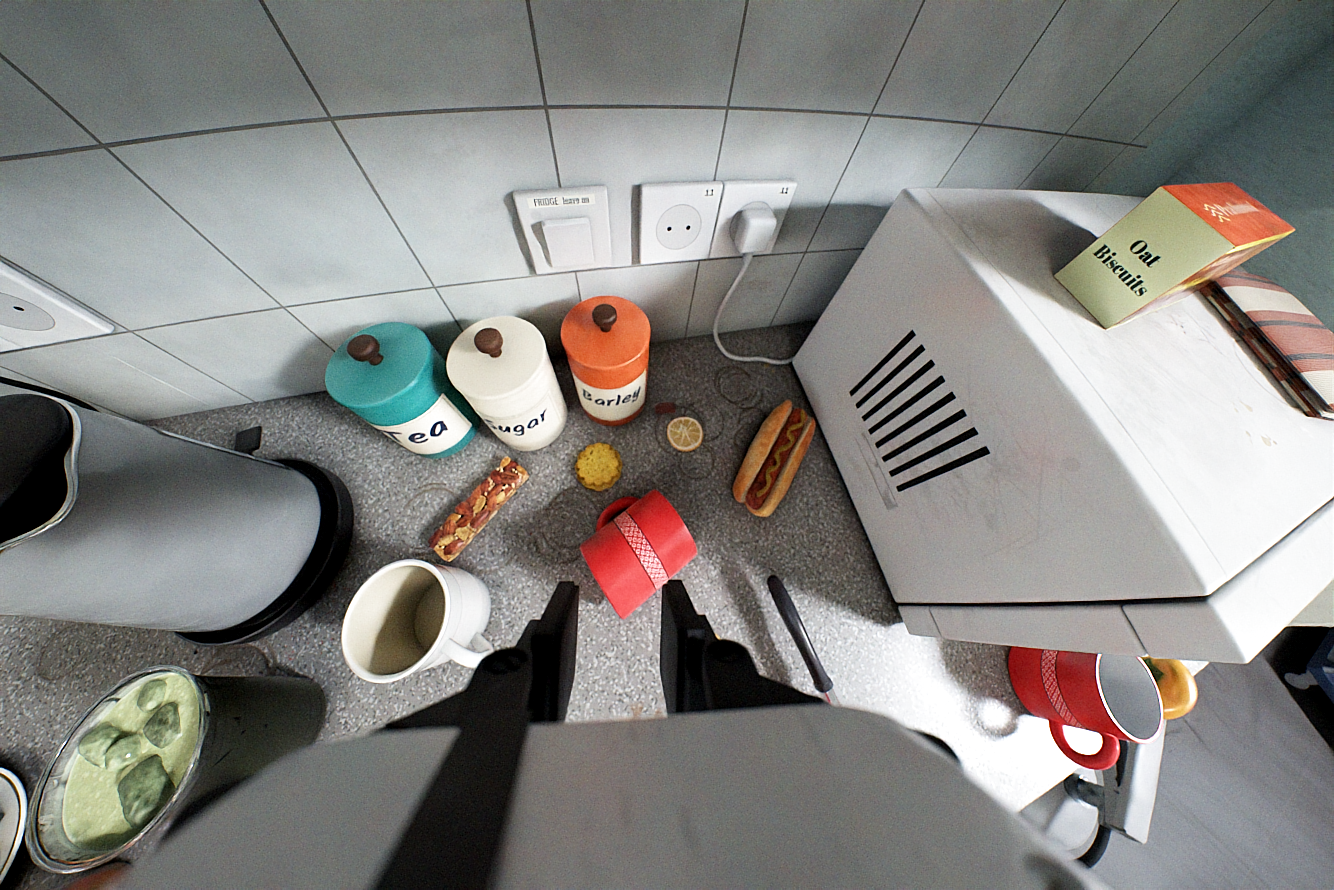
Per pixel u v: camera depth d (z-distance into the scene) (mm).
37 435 167
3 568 151
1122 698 300
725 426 465
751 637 354
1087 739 333
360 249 293
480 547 367
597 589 361
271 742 231
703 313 489
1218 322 259
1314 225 352
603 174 295
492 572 357
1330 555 165
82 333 267
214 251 258
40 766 239
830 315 407
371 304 342
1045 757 323
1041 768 319
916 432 313
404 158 246
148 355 314
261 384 389
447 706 66
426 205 279
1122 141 383
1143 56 294
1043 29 262
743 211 346
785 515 418
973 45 266
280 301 311
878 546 384
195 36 164
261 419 402
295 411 412
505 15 197
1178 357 227
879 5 232
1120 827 434
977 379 251
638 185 311
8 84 152
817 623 366
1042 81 302
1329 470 195
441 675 312
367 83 205
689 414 468
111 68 161
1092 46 280
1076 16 256
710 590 371
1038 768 318
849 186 364
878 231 319
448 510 380
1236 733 1098
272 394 407
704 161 306
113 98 171
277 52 181
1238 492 176
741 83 260
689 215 340
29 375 289
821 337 430
